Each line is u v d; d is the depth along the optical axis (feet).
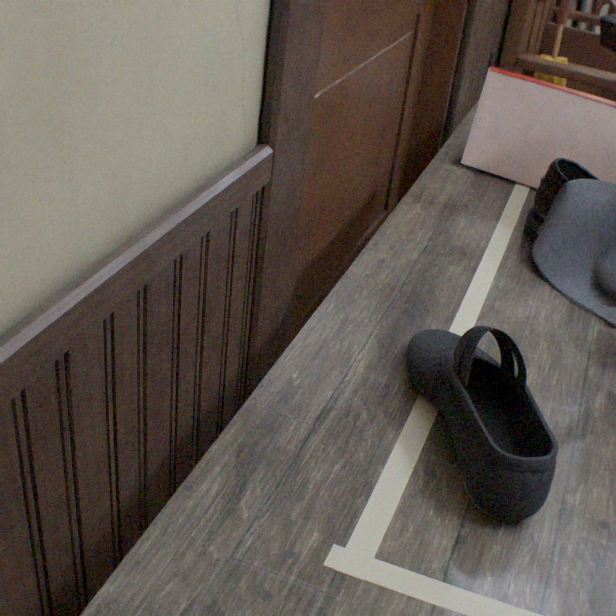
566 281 2.943
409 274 2.892
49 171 1.566
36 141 1.497
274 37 2.341
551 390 2.393
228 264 2.520
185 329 2.346
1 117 1.381
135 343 2.064
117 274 1.827
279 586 1.692
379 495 1.954
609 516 1.965
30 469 1.762
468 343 2.069
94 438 1.996
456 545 1.841
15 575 1.801
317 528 1.844
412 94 5.357
